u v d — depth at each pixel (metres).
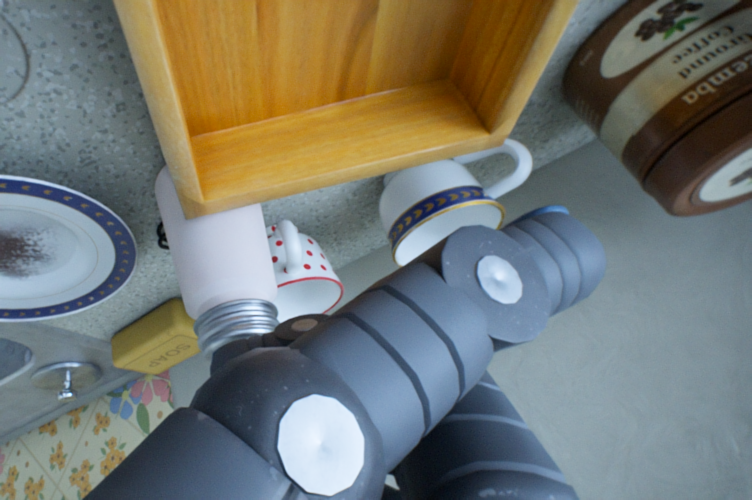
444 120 0.210
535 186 0.324
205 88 0.201
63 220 0.246
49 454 0.521
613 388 0.263
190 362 0.451
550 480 0.069
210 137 0.222
